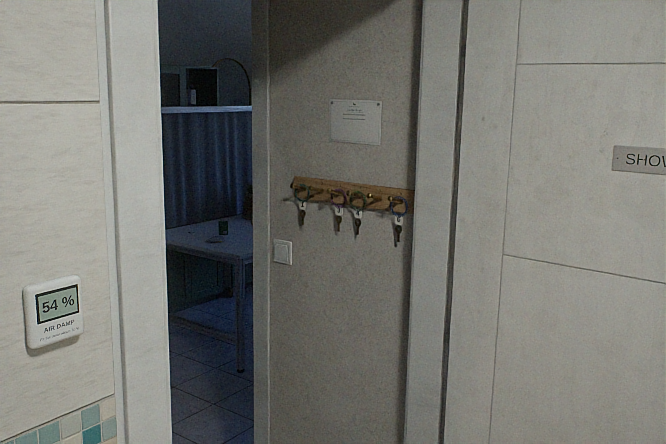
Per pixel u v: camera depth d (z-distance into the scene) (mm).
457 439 1777
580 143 1461
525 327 1607
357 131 1959
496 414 1691
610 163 1427
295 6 2030
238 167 4948
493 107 1576
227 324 4731
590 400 1532
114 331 906
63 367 839
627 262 1435
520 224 1576
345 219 2038
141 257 912
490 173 1605
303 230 2147
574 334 1533
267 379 2335
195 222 4633
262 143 2181
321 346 2176
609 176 1433
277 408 2344
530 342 1604
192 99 4819
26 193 768
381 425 2075
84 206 833
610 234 1449
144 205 905
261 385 2358
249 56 5664
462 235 1678
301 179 2099
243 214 4834
